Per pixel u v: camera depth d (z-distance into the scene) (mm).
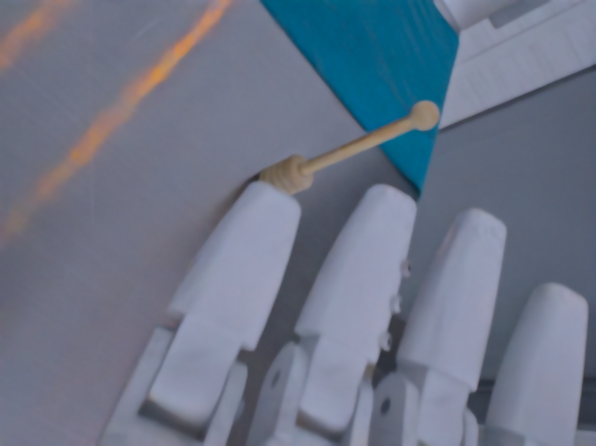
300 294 280
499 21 570
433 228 1038
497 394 88
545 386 84
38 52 207
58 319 187
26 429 172
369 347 75
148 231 223
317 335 76
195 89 262
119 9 241
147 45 247
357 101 370
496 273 89
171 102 249
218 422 61
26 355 177
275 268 71
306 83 332
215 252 69
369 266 79
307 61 339
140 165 228
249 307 68
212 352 66
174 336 66
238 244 70
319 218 308
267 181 273
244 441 232
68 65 215
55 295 189
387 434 77
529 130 786
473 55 617
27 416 173
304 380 70
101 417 190
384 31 426
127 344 204
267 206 73
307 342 78
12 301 178
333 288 77
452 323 83
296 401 68
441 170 910
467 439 78
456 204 963
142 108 236
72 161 206
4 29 200
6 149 189
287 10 335
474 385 82
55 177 199
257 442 68
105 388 193
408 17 467
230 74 283
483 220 92
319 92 340
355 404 73
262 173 279
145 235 221
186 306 66
